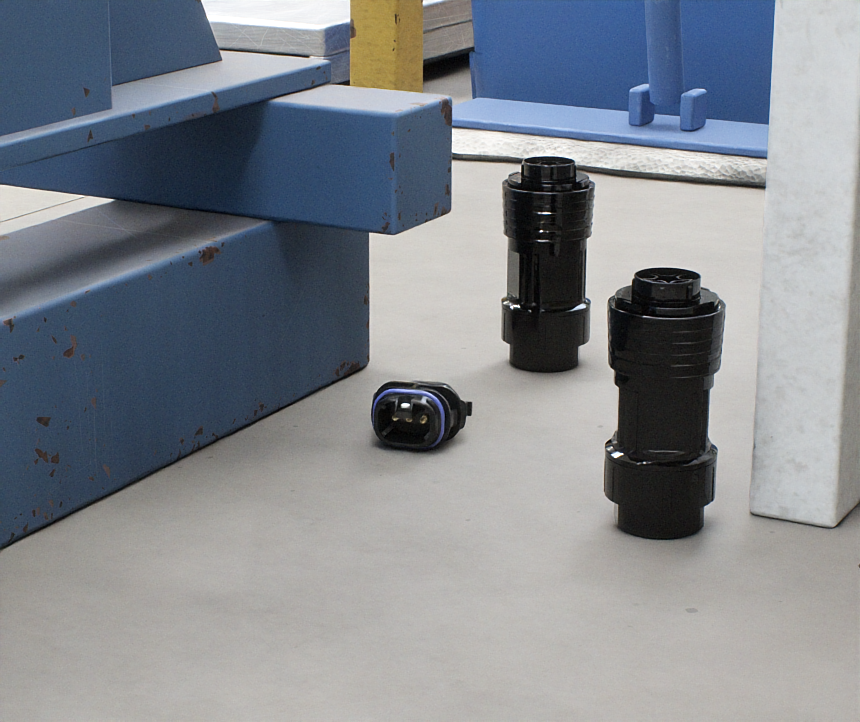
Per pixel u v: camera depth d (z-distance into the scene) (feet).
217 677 2.594
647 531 3.037
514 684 2.579
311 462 3.350
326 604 2.811
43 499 3.053
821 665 2.635
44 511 3.059
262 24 6.331
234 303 3.424
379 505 3.167
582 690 2.564
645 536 3.041
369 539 3.035
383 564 2.945
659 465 2.989
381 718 2.490
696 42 6.064
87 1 3.036
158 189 3.579
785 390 3.057
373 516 3.123
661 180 5.432
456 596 2.838
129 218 3.503
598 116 5.778
